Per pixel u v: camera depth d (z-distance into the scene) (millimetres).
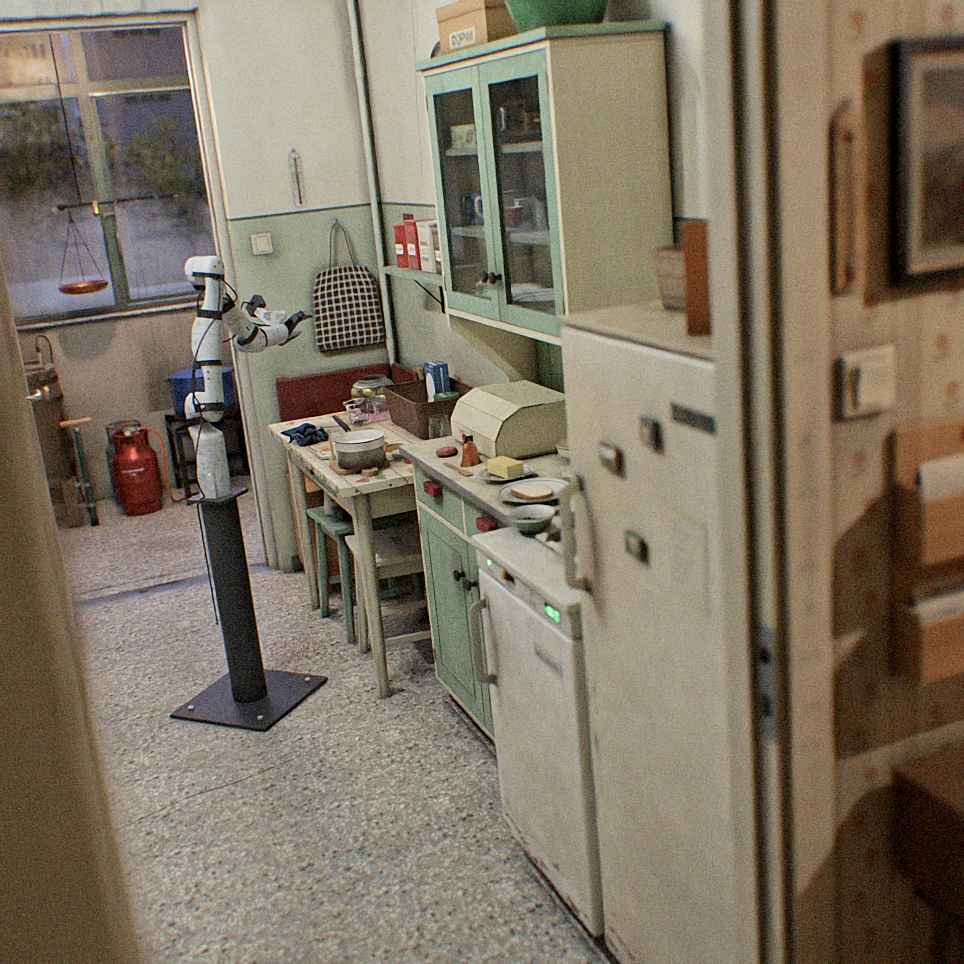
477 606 2742
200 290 3674
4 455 287
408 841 3071
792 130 1354
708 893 1984
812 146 1369
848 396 1476
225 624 3837
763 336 1428
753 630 1571
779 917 1657
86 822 316
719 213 1464
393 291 4979
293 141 4714
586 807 2436
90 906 322
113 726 3861
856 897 1698
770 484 1474
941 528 1515
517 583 2548
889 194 1438
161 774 3528
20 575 295
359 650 4261
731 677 1654
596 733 2301
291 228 4789
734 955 1940
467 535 3247
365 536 3711
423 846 3043
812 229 1395
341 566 4271
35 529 294
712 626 1801
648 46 2678
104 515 6228
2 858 310
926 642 1550
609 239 2751
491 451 3290
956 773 1609
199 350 3627
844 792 1642
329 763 3498
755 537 1528
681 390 1753
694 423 1732
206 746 3670
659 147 2746
